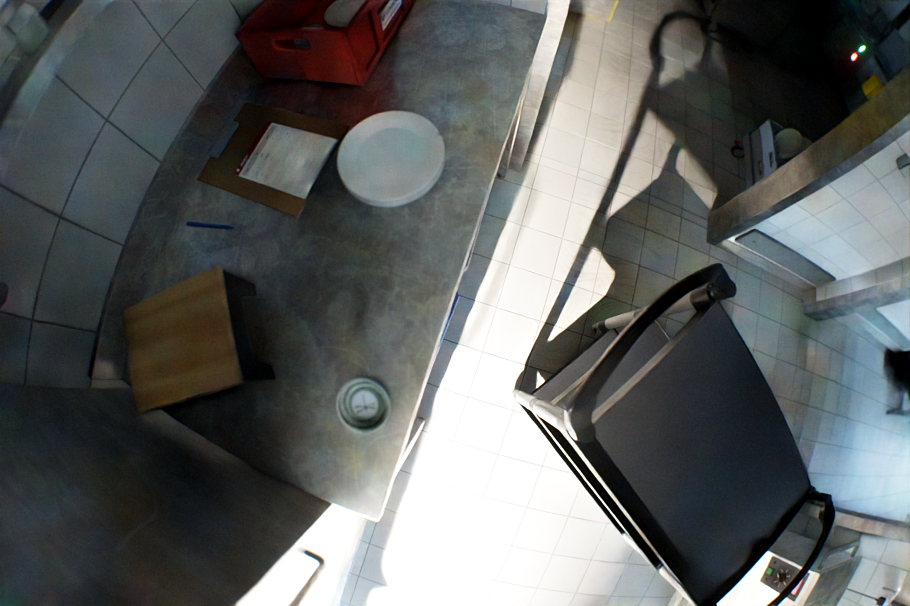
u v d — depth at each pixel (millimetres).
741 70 1870
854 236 930
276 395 597
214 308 501
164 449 497
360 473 572
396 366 608
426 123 658
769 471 650
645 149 1695
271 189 671
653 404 695
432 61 737
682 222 1616
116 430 446
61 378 421
